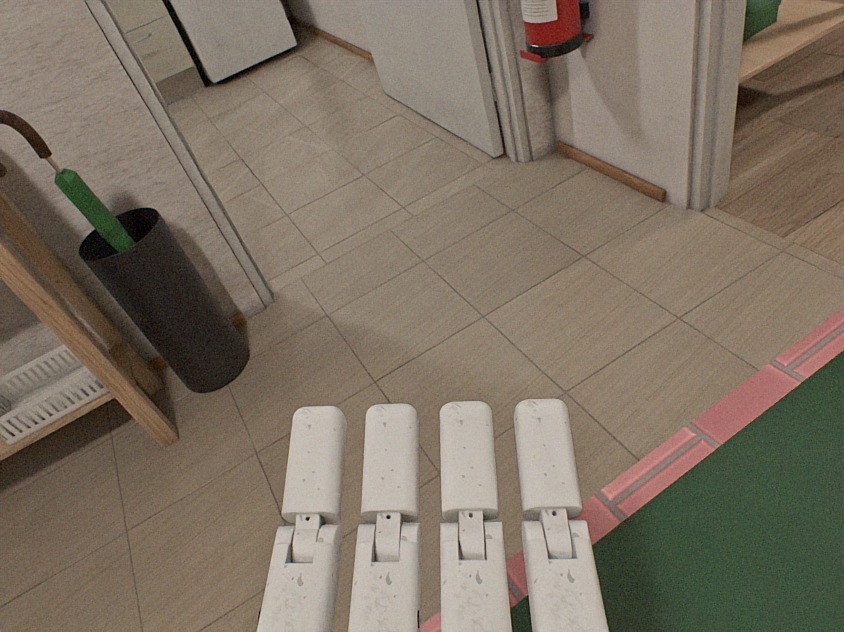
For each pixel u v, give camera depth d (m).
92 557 1.365
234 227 1.726
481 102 2.006
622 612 0.301
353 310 1.746
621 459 1.196
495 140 2.092
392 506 0.146
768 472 0.332
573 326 1.478
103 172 1.447
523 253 1.727
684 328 1.385
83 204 1.218
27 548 1.433
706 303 1.420
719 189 1.626
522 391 1.379
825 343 0.381
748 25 1.791
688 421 1.215
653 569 0.312
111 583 1.302
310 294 1.856
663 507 0.333
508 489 1.213
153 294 1.422
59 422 1.422
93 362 1.336
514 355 1.463
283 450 1.440
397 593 0.132
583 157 1.945
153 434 1.509
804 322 1.311
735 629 0.283
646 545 0.321
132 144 1.446
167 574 1.281
